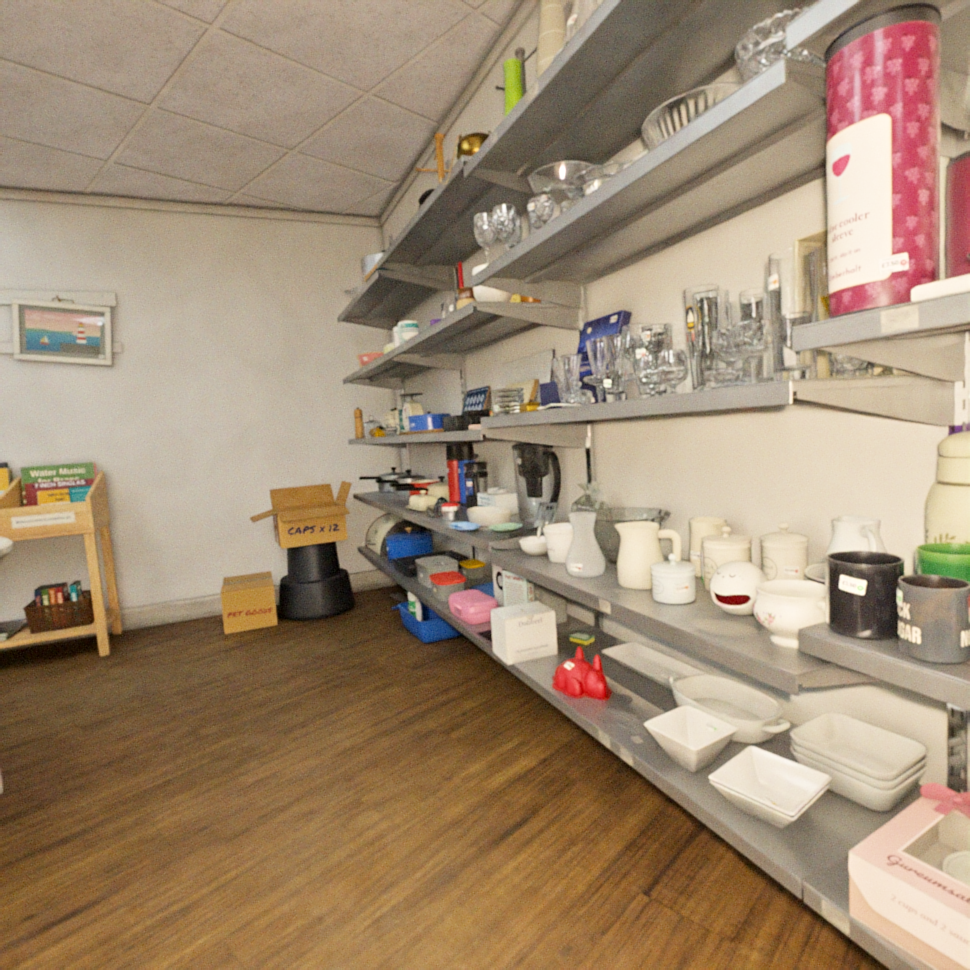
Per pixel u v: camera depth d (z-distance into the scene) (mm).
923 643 642
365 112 2494
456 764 1719
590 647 1695
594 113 1334
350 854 1375
